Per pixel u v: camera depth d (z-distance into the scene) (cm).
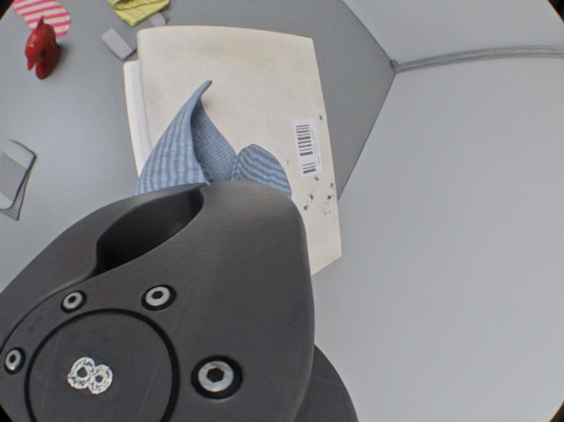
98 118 29.7
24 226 24.9
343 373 34.1
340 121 53.2
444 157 39.7
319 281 48.1
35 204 25.8
